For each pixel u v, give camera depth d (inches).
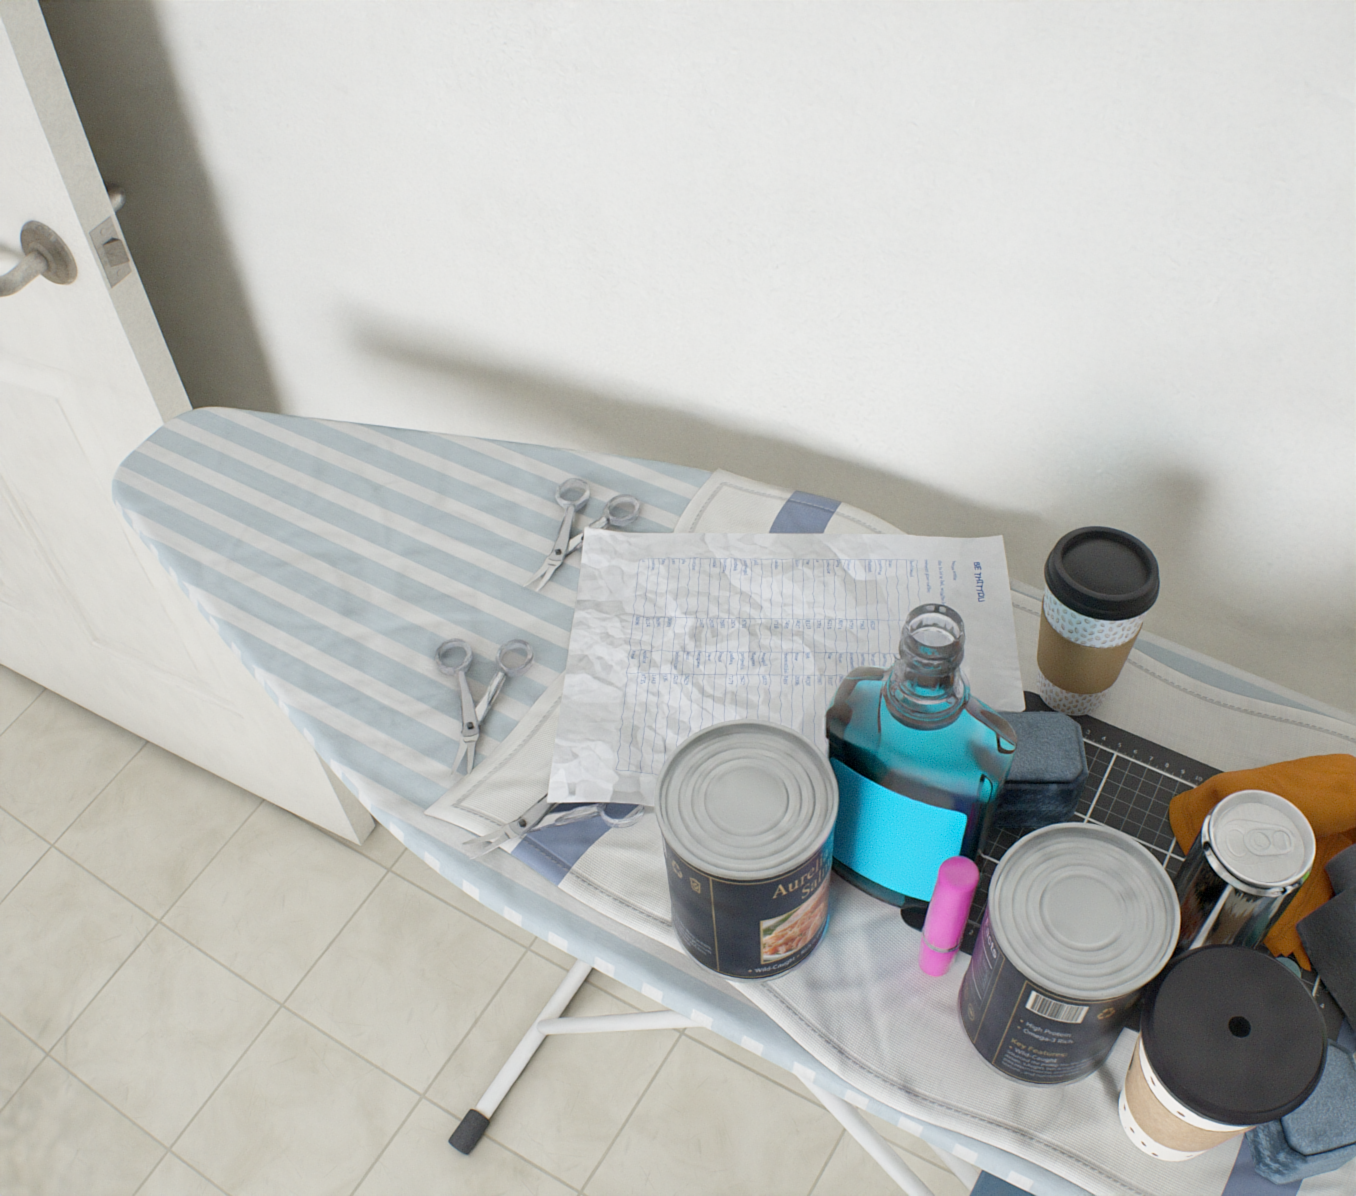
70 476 51.58
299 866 67.57
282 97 38.55
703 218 33.61
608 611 32.51
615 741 29.75
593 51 31.39
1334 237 24.80
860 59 27.79
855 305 33.07
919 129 28.34
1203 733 29.56
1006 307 30.62
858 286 32.57
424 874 67.08
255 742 63.75
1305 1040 20.30
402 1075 60.12
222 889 66.77
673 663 31.45
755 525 34.26
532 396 42.98
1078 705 29.48
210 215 45.16
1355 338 26.13
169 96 41.37
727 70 29.82
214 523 35.21
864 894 27.37
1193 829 27.56
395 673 31.63
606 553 33.81
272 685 31.63
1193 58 23.78
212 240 46.25
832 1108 43.58
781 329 35.03
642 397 40.10
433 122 36.08
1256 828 22.07
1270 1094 19.76
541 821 28.63
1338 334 26.30
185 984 63.29
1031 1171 23.52
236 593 33.52
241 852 68.19
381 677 31.57
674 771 24.06
